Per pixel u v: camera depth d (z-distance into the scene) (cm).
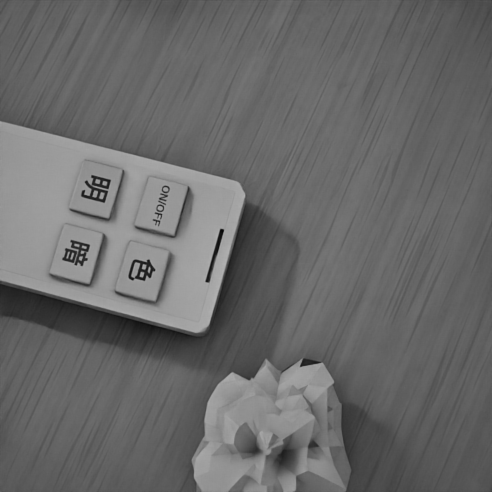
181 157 37.7
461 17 38.5
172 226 35.8
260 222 37.2
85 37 38.5
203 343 36.5
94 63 38.3
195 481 35.7
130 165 36.4
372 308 36.7
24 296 36.9
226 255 35.8
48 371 36.4
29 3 38.8
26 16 38.7
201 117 37.9
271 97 38.0
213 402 34.4
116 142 37.8
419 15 38.5
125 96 38.1
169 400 36.2
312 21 38.5
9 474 35.8
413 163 37.5
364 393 36.1
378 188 37.4
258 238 37.1
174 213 35.9
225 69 38.2
